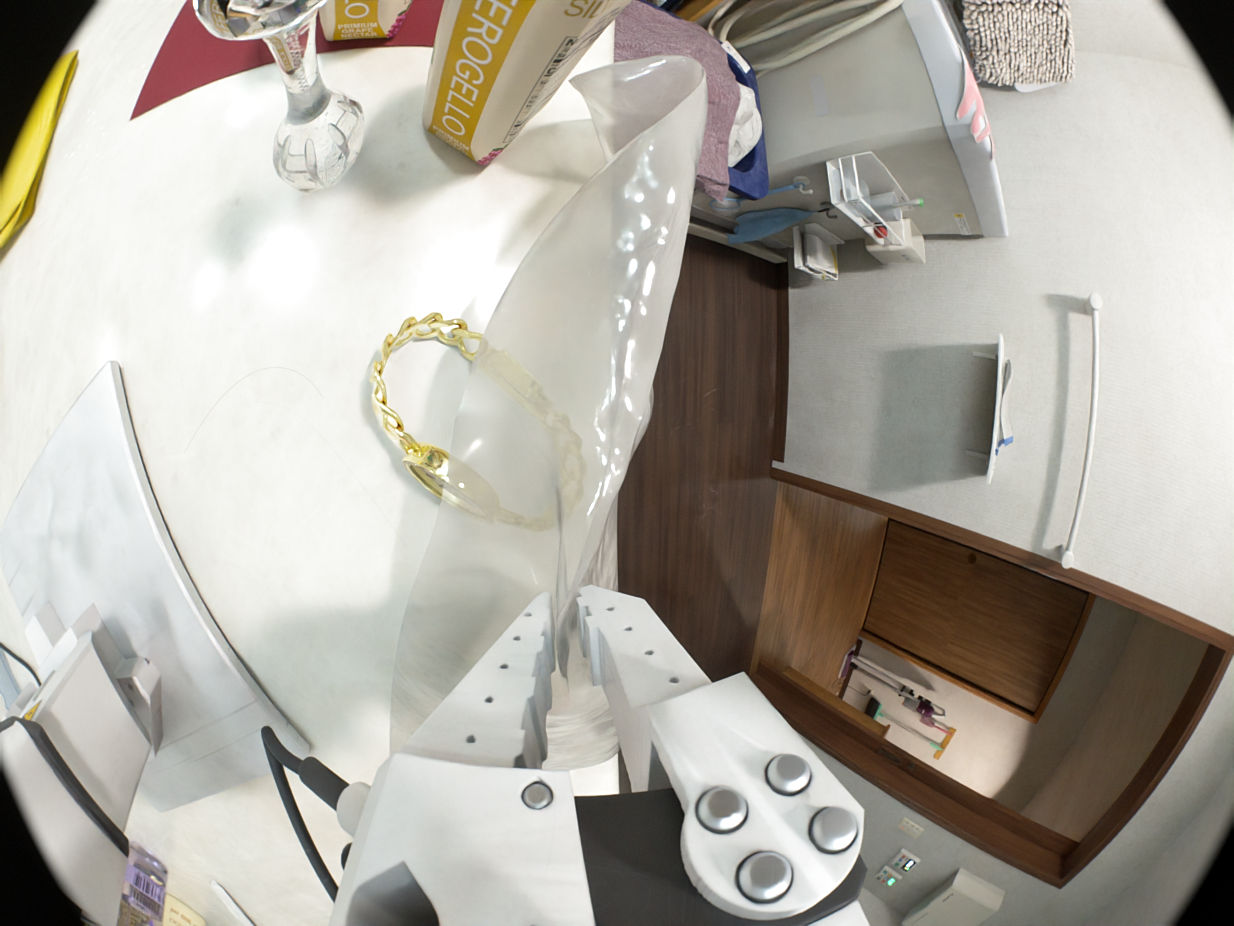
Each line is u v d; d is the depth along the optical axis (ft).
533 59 0.189
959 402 2.624
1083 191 0.838
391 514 0.400
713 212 3.086
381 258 0.332
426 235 0.355
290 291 0.277
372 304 0.340
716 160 1.775
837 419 3.933
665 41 1.314
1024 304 1.810
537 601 0.318
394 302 0.355
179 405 0.206
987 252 2.005
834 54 1.340
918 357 2.944
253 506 0.291
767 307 4.304
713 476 4.295
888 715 7.954
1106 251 0.847
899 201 1.988
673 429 3.857
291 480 0.320
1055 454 1.757
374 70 0.237
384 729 0.422
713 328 3.895
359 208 0.299
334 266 0.302
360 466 0.369
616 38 1.257
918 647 7.398
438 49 0.174
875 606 8.647
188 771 0.166
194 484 0.233
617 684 0.234
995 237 1.787
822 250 3.209
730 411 4.252
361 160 0.279
